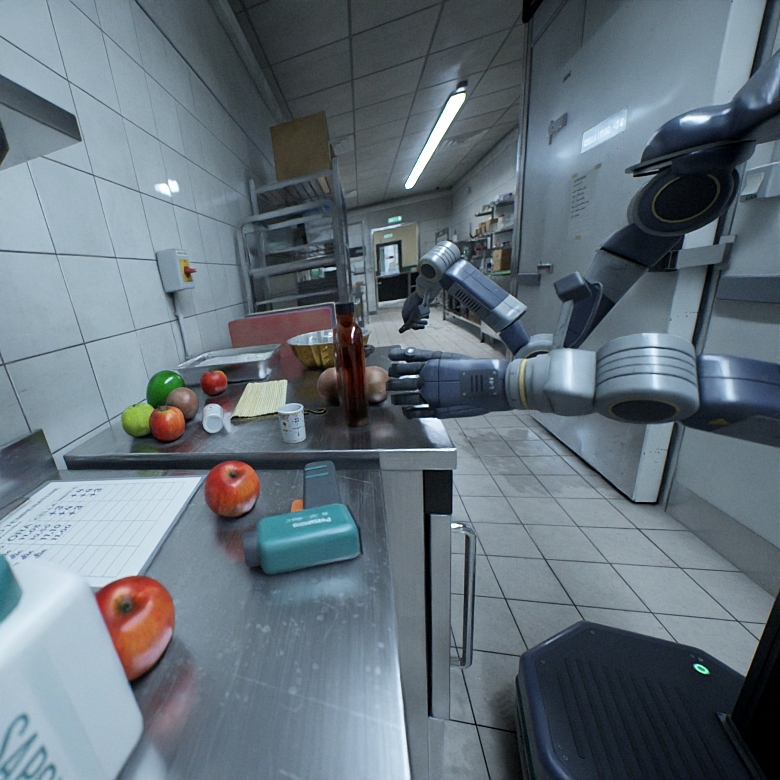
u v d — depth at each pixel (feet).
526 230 8.030
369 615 0.944
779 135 1.549
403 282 35.807
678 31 3.733
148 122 3.674
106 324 2.878
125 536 1.422
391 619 0.923
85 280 2.689
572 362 1.140
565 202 5.954
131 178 3.331
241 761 0.693
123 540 1.399
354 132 13.280
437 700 2.132
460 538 4.816
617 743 2.075
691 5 3.575
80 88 2.779
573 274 1.174
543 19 6.732
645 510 4.768
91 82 2.894
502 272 13.046
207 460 1.962
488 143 17.319
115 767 0.675
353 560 1.133
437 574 1.831
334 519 1.131
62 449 2.392
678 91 3.779
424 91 10.952
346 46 8.172
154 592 0.893
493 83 11.181
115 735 0.676
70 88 2.679
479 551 4.555
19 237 2.188
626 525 4.579
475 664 3.310
